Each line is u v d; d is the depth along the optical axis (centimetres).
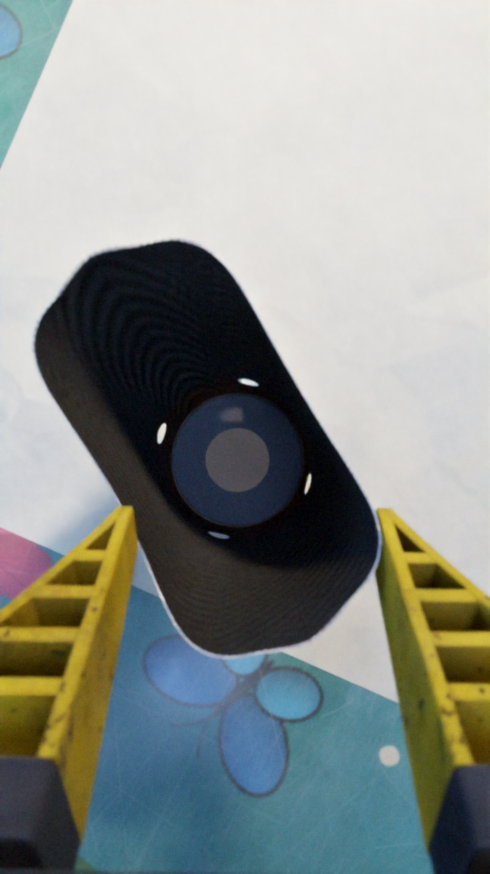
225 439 27.4
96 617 13.1
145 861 27.0
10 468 28.8
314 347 28.0
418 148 28.3
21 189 29.8
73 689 11.4
